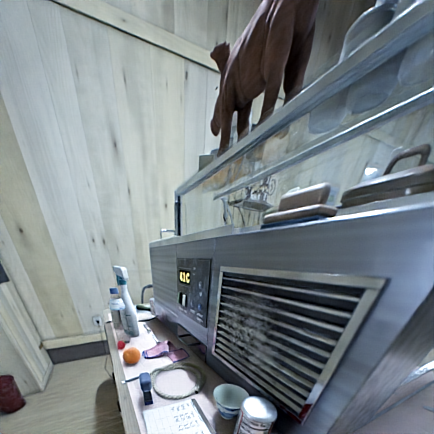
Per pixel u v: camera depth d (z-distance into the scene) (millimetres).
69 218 1597
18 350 1463
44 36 1139
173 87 1461
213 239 425
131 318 781
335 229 214
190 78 1475
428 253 158
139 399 476
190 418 409
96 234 1727
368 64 263
